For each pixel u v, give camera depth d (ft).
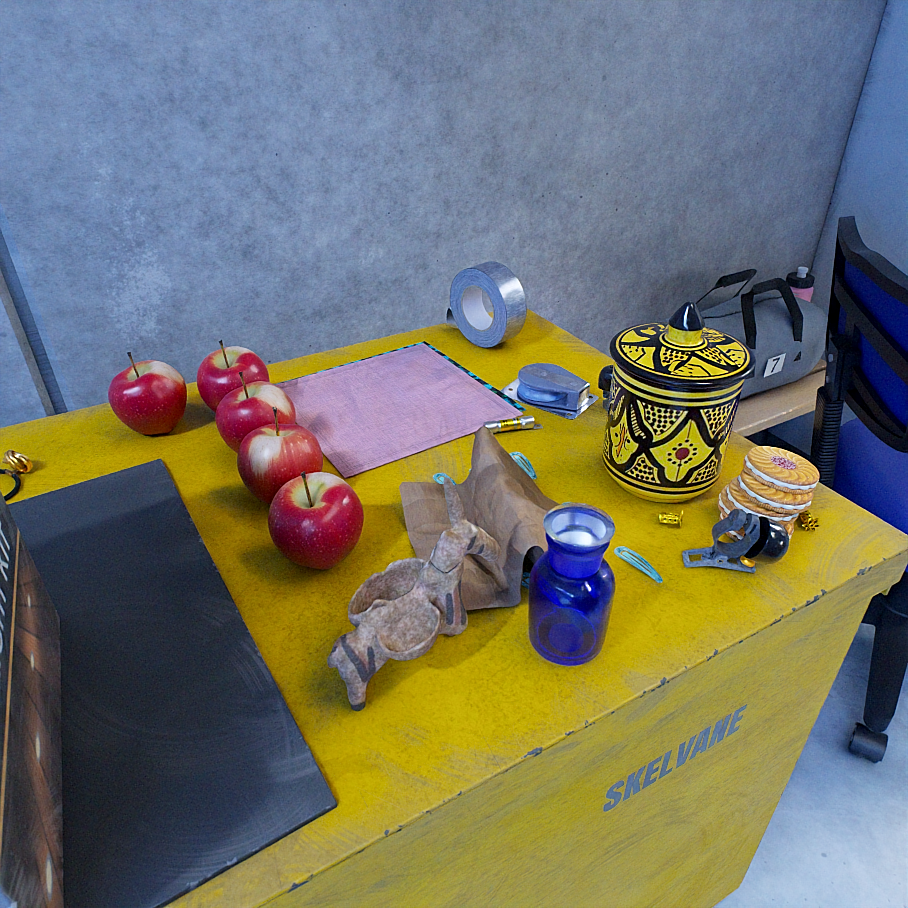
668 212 5.161
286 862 1.263
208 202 3.573
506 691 1.560
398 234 4.180
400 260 4.270
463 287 2.932
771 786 2.586
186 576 1.844
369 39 3.574
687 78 4.662
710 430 1.931
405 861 1.392
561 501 2.121
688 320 1.893
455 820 1.412
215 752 1.425
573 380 2.576
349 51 3.555
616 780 1.827
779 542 1.771
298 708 1.528
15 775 1.128
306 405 2.592
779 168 5.514
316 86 3.558
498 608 1.765
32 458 2.333
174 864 1.246
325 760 1.426
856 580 1.870
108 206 3.362
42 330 3.501
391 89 3.749
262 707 1.512
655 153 4.836
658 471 2.007
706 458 1.988
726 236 5.594
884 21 5.254
